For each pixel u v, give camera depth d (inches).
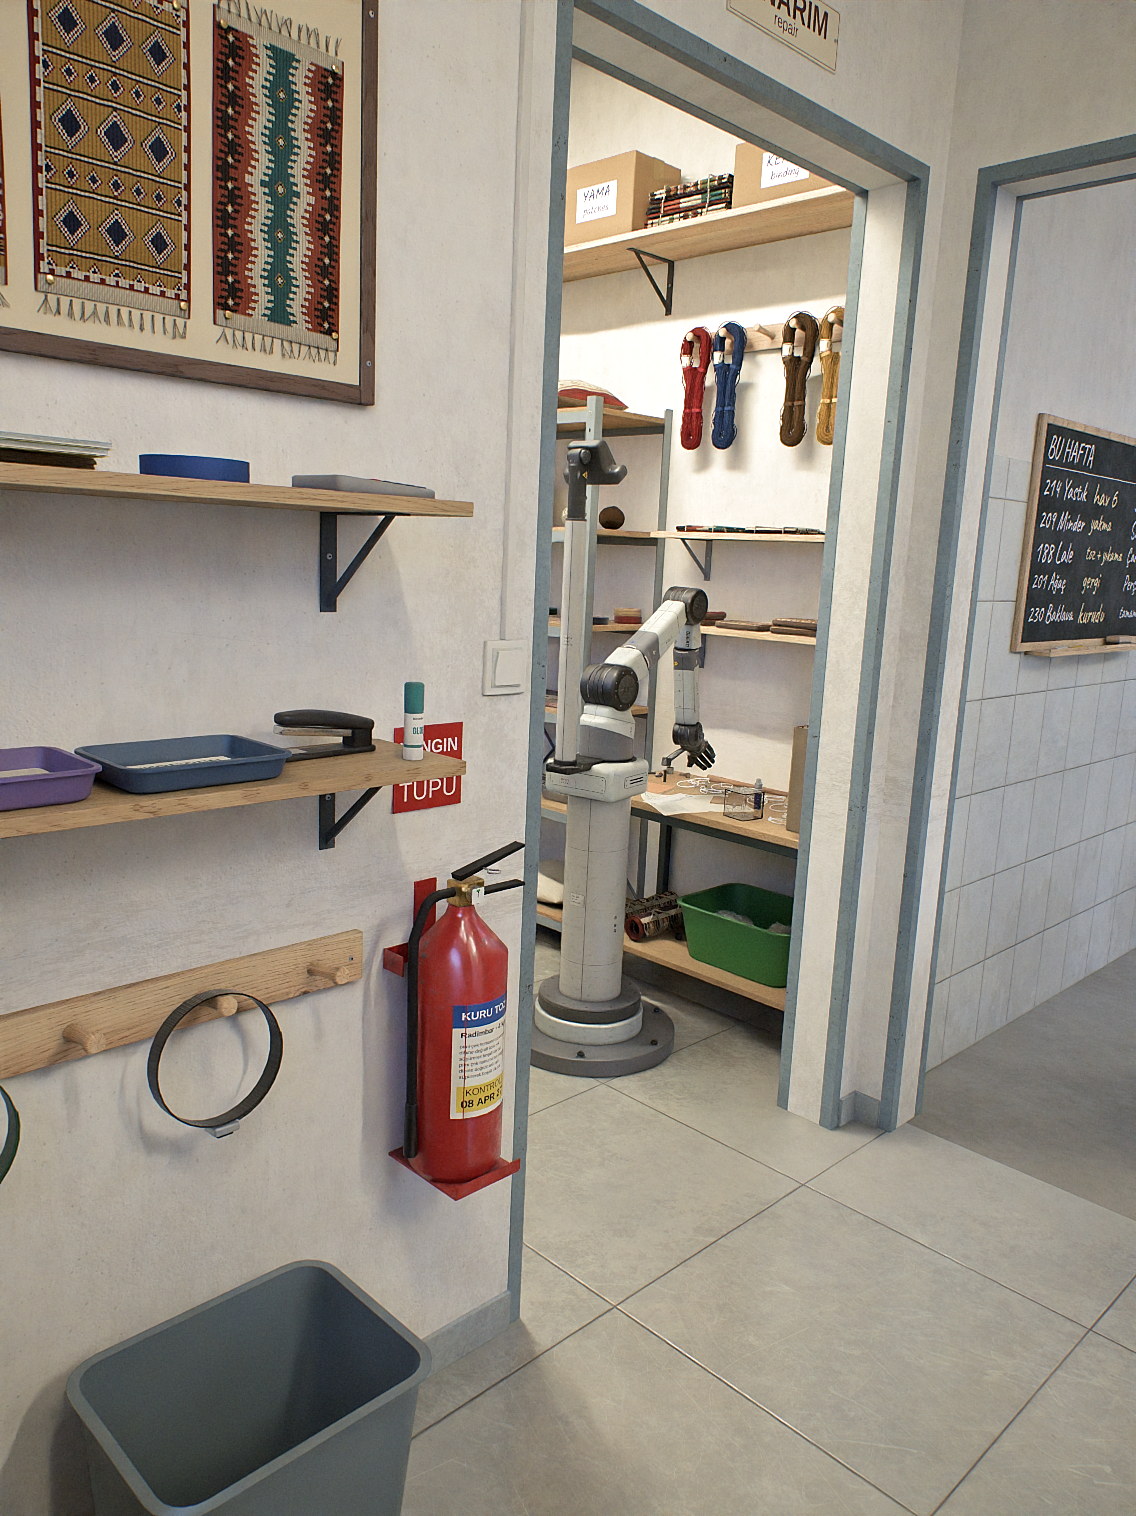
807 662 131.42
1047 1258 86.91
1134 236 120.45
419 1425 67.62
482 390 62.32
